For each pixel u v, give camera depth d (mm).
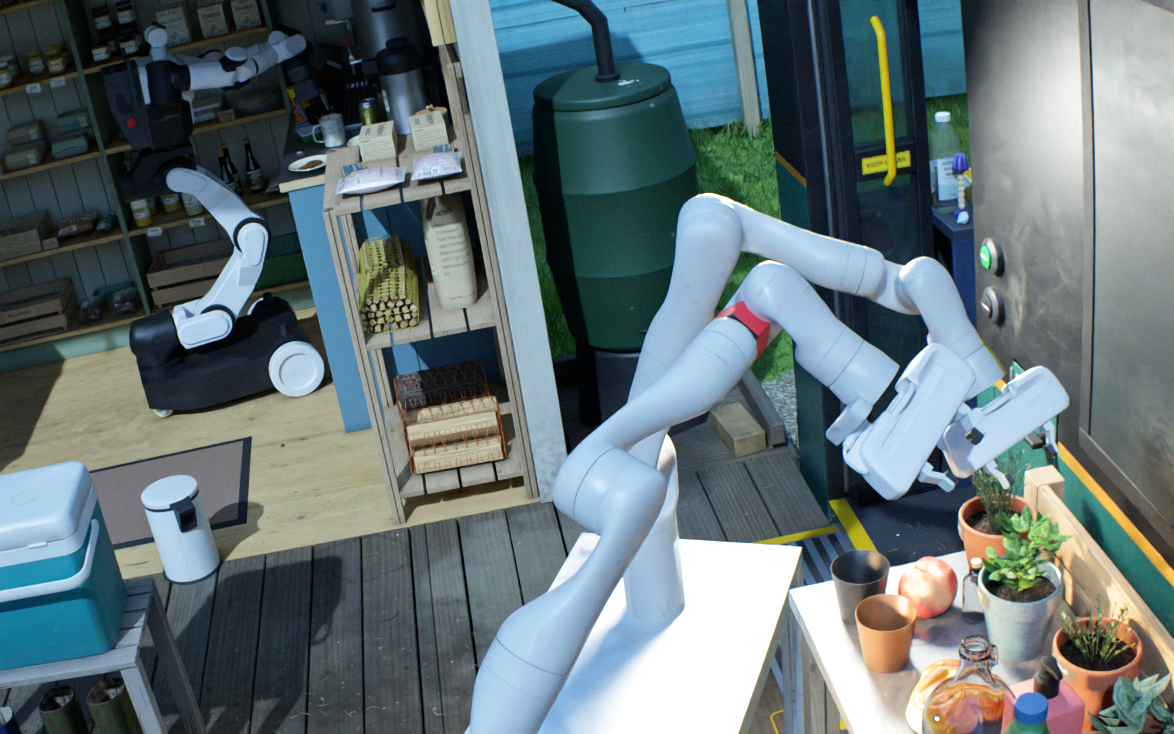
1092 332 1830
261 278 5710
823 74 3142
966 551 1966
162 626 3093
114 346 5840
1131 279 1675
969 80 2104
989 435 1802
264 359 4992
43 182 5793
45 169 5451
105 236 5604
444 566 3838
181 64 4613
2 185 5796
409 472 4145
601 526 1428
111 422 5170
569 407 4522
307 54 4807
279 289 5714
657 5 7510
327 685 3460
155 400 5023
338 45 5293
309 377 5009
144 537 4319
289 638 3678
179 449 4842
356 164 3921
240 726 3378
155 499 3933
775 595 2233
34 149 5445
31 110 5652
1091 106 1679
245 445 4753
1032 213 1970
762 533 3648
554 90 3885
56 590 2685
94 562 2808
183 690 3176
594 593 1436
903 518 3558
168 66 4470
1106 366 1806
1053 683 1536
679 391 1489
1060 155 1822
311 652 3601
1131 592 1683
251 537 4195
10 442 5207
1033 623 1760
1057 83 1776
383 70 4292
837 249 1834
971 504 1986
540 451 3944
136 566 4179
